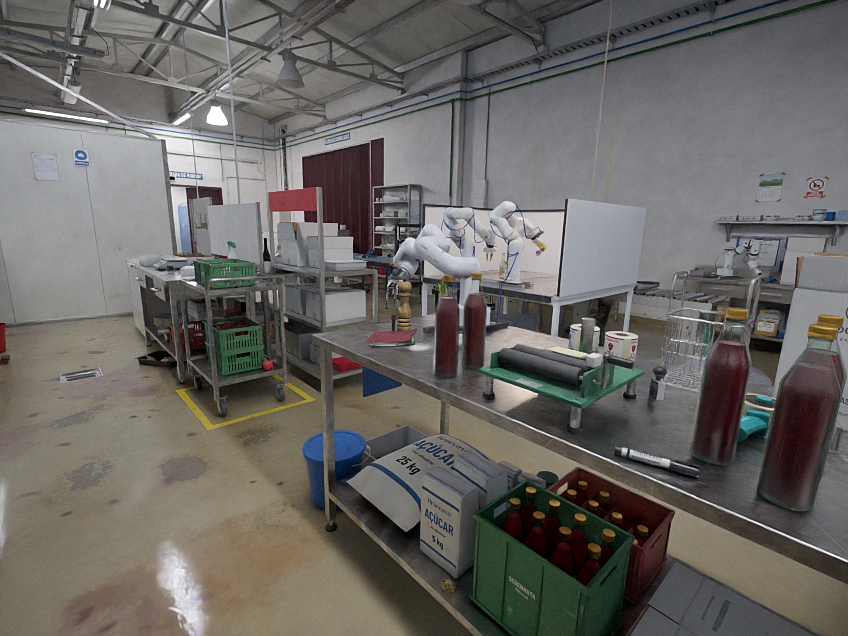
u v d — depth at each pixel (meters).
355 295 3.387
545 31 6.606
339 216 11.666
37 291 5.175
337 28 7.671
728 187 5.129
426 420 2.888
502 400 1.065
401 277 1.937
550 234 4.235
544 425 0.934
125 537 1.760
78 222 5.323
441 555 1.384
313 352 3.523
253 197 13.710
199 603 1.464
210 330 2.699
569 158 6.580
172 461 2.324
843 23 4.256
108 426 2.699
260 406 3.046
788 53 4.583
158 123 11.561
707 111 5.188
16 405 2.968
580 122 6.378
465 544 1.342
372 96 9.768
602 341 4.889
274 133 13.770
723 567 1.677
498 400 1.064
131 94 11.165
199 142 12.411
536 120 6.916
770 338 4.482
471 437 2.668
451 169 8.228
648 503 1.449
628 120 5.873
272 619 1.412
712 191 5.254
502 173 7.545
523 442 2.621
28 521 1.839
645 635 1.048
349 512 1.660
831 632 1.413
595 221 2.972
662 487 0.731
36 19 7.570
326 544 1.748
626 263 3.463
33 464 2.264
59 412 2.877
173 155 12.031
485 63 7.514
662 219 5.714
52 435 2.571
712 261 5.349
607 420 0.966
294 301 3.567
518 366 1.042
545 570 1.051
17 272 5.027
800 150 4.611
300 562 1.652
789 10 4.488
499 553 1.162
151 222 5.844
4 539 1.734
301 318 3.376
